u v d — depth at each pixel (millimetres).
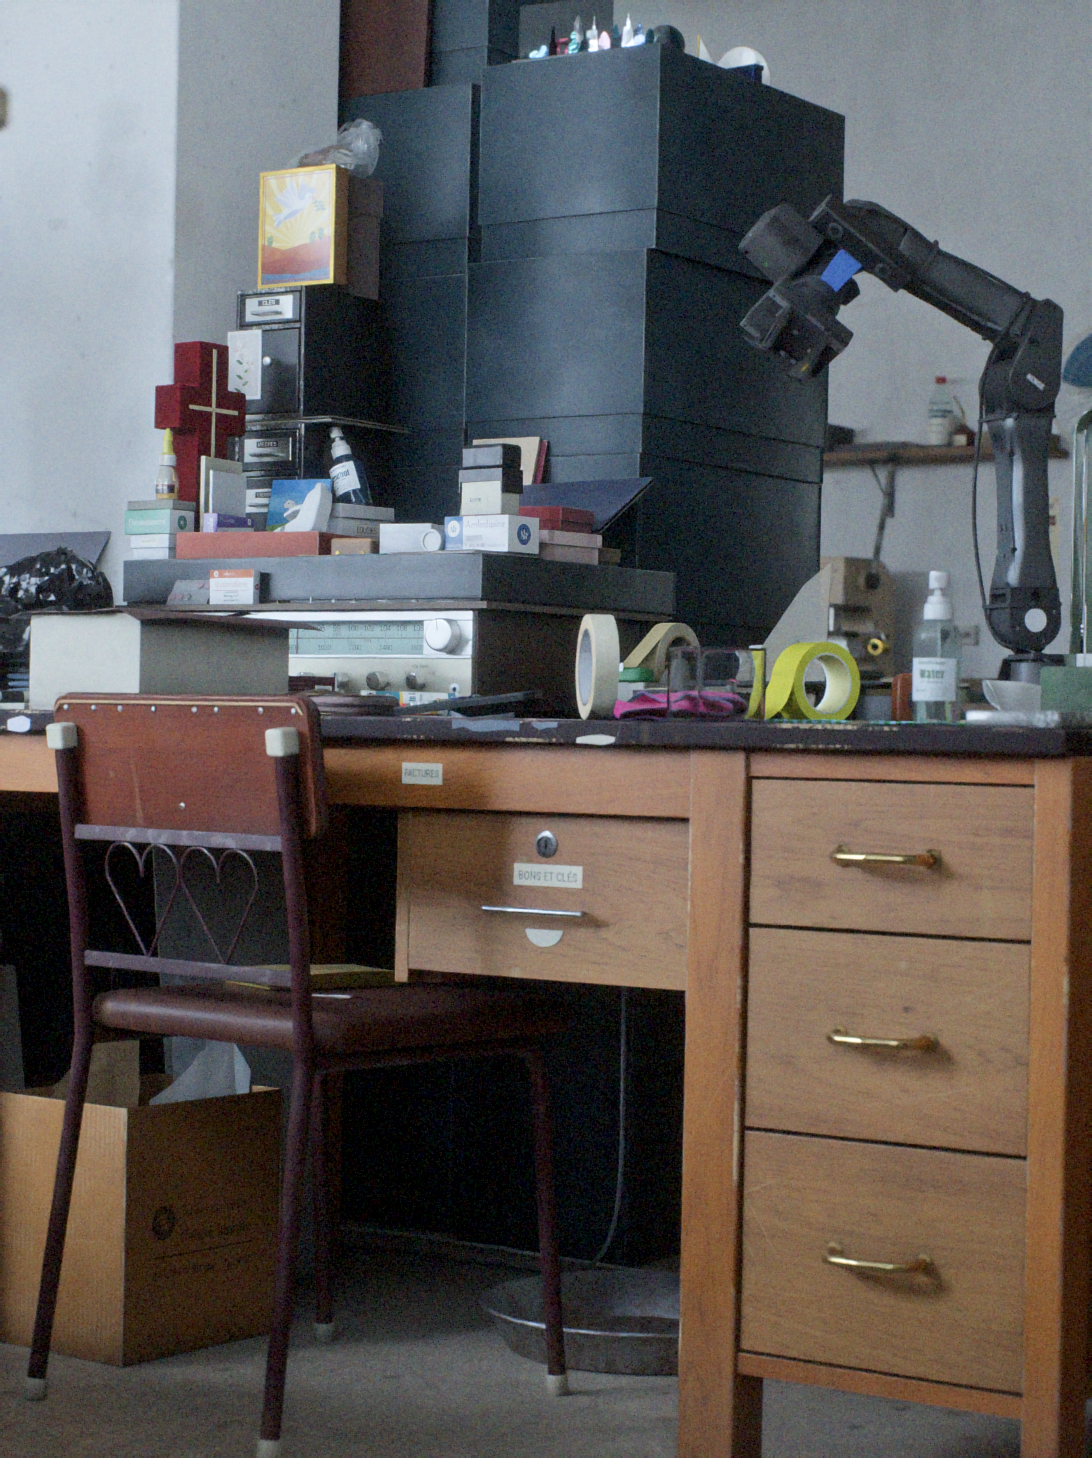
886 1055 2744
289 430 4026
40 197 4188
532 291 4097
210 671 3361
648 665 3639
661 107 3992
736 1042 2827
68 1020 3811
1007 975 2675
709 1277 2842
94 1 4133
